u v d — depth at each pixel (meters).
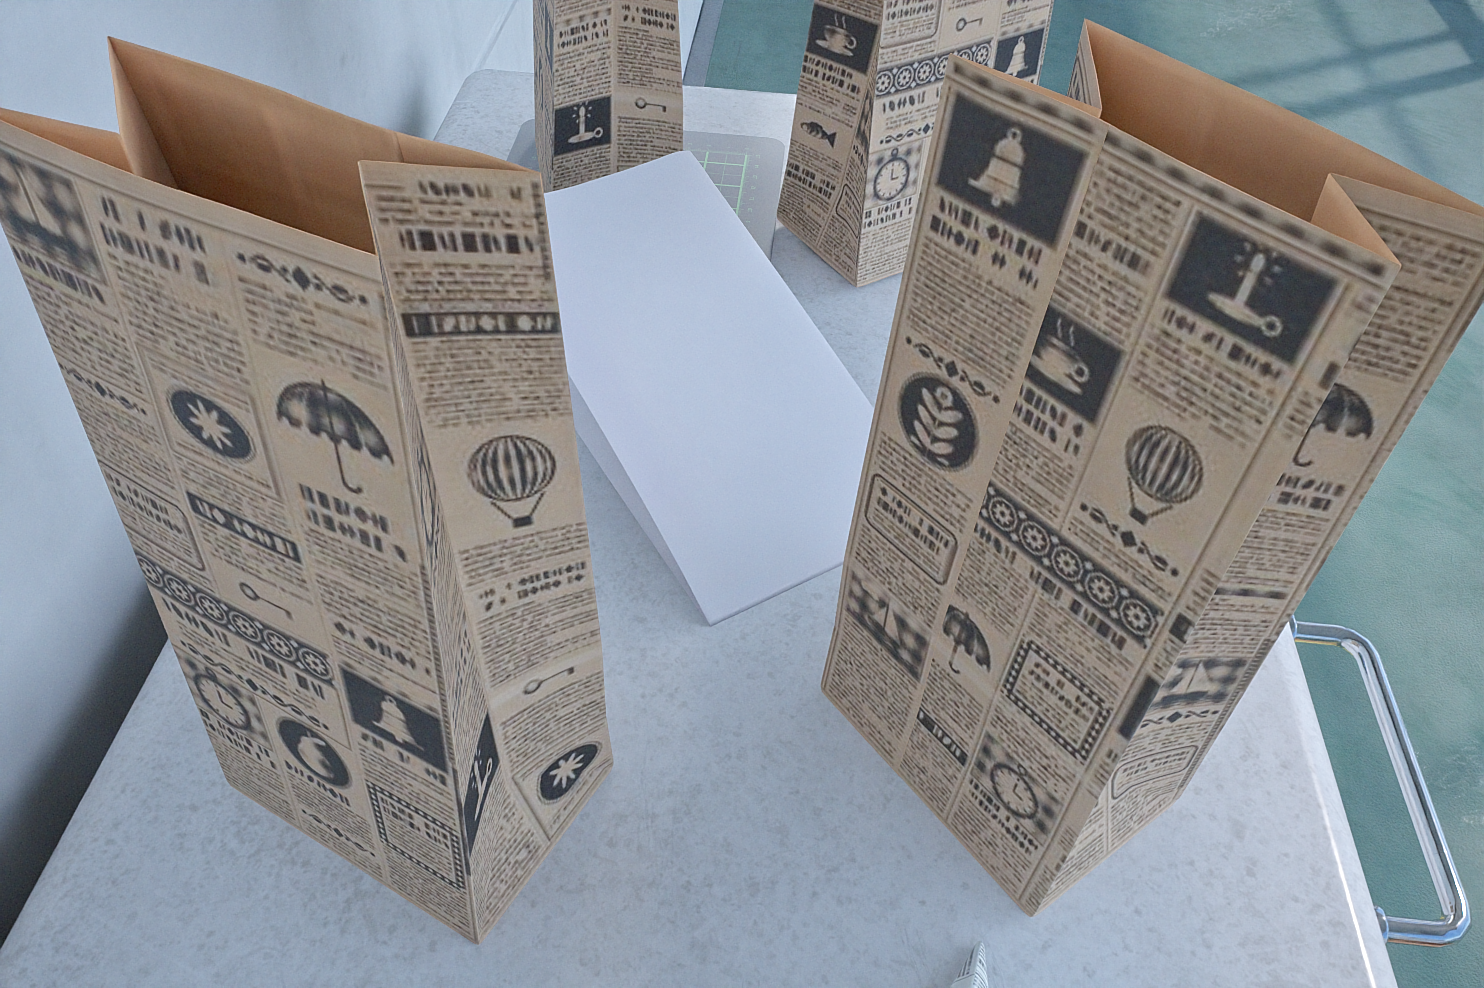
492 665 0.369
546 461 0.319
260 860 0.423
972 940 0.413
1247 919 0.422
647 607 0.509
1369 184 0.263
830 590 0.519
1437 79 2.197
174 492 0.317
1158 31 2.297
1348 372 0.292
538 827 0.422
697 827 0.438
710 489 0.529
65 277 0.280
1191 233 0.266
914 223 0.329
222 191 0.307
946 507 0.369
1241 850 0.441
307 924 0.408
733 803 0.446
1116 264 0.285
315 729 0.367
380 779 0.365
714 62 2.140
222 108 0.282
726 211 0.619
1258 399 0.270
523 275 0.272
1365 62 2.235
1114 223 0.281
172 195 0.240
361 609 0.307
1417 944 0.441
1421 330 0.276
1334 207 0.263
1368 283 0.242
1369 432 0.300
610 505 0.549
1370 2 2.423
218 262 0.247
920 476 0.373
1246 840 0.444
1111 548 0.321
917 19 0.577
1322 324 0.252
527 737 0.402
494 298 0.277
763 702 0.477
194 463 0.301
